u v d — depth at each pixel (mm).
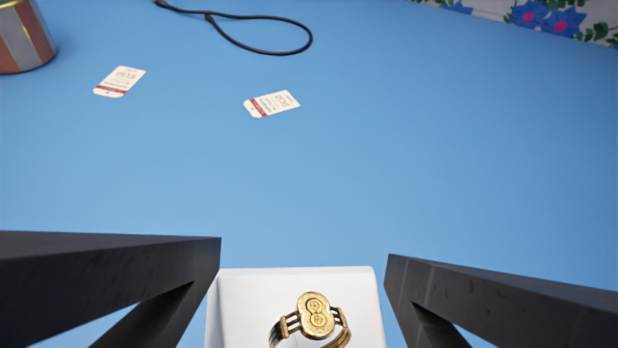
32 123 365
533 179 386
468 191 364
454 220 337
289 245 300
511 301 51
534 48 606
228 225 307
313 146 385
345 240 309
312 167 364
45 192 311
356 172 366
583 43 641
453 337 76
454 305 66
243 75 462
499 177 383
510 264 310
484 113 461
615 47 639
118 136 365
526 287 51
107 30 502
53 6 532
